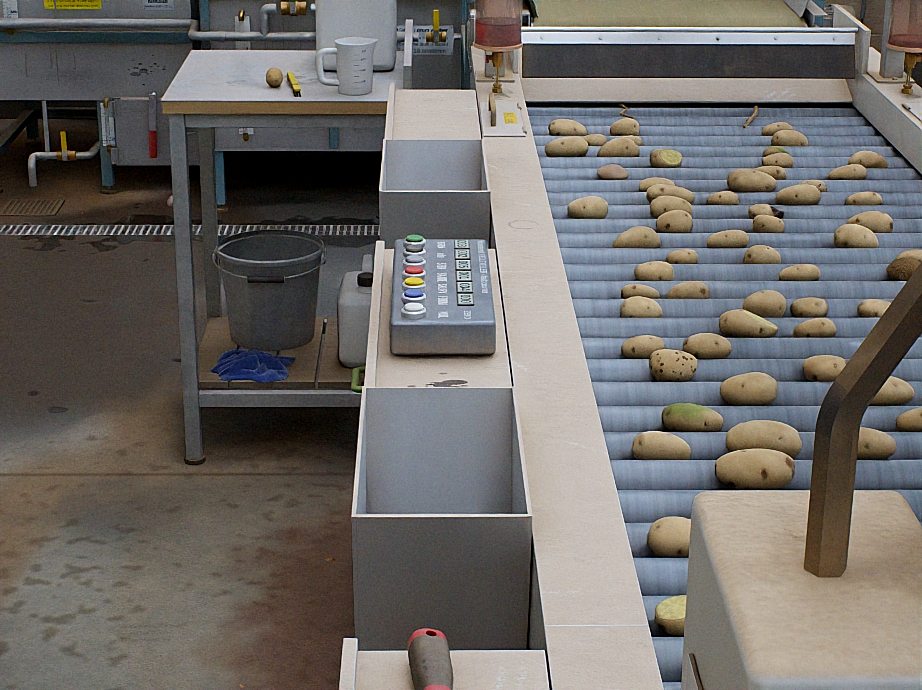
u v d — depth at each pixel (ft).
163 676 11.153
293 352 14.636
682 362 7.463
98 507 13.393
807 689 1.218
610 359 7.660
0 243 19.515
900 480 6.617
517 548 5.485
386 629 5.655
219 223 20.275
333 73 13.959
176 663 11.300
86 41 20.659
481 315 6.924
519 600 5.599
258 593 12.163
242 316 14.589
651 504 6.364
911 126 10.666
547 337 7.149
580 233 9.371
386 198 8.803
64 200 21.062
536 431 6.264
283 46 19.966
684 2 13.452
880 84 11.596
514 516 5.418
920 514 6.371
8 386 15.635
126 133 21.021
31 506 13.401
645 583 5.859
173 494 13.613
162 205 20.939
